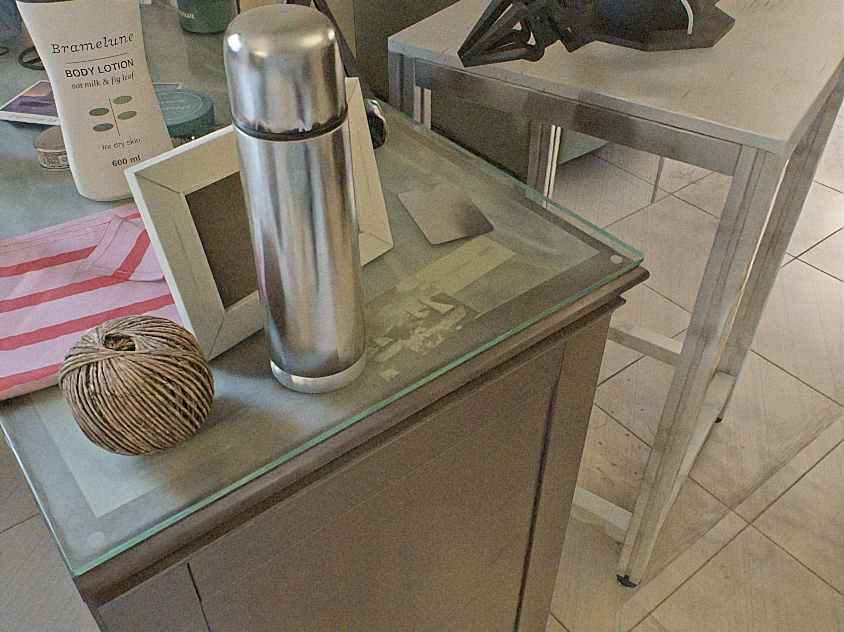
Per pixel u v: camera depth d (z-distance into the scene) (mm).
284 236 450
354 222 475
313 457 510
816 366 1688
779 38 950
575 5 680
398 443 589
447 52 910
